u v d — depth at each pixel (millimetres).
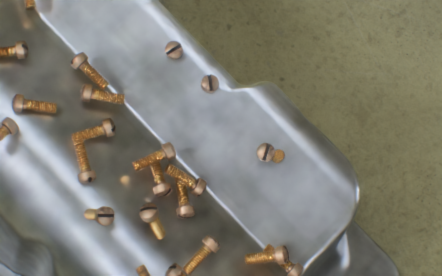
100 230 667
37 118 676
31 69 685
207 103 688
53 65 689
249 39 839
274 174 683
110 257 666
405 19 873
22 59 685
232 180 685
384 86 851
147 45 691
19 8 695
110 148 680
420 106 853
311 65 843
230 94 687
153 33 691
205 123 687
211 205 683
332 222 680
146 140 687
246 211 684
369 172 827
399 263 810
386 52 861
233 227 682
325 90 839
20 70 683
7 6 694
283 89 832
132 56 692
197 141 687
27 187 672
